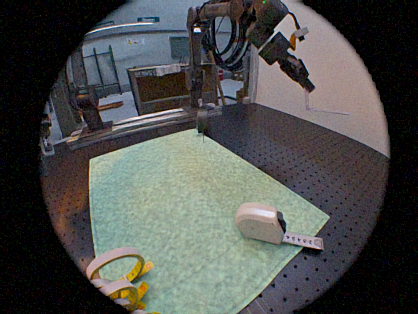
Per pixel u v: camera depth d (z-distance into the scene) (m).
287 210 0.311
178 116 0.732
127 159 0.489
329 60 0.565
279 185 0.374
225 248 0.252
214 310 0.177
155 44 5.913
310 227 0.275
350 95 0.541
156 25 5.566
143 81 2.602
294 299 0.182
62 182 0.400
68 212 0.312
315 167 0.434
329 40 0.529
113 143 0.597
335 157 0.473
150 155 0.505
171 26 5.853
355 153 0.489
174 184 0.387
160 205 0.332
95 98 0.560
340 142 0.557
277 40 0.330
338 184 0.370
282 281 0.207
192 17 0.510
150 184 0.389
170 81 2.837
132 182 0.396
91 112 0.565
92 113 0.569
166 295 0.193
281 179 0.398
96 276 0.206
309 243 0.244
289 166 0.443
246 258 0.237
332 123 0.643
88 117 0.566
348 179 0.383
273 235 0.239
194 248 0.253
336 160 0.459
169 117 0.713
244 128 0.680
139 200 0.345
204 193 0.359
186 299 0.189
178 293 0.196
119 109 3.911
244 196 0.348
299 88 0.734
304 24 0.590
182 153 0.510
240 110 0.902
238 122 0.742
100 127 0.613
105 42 4.966
